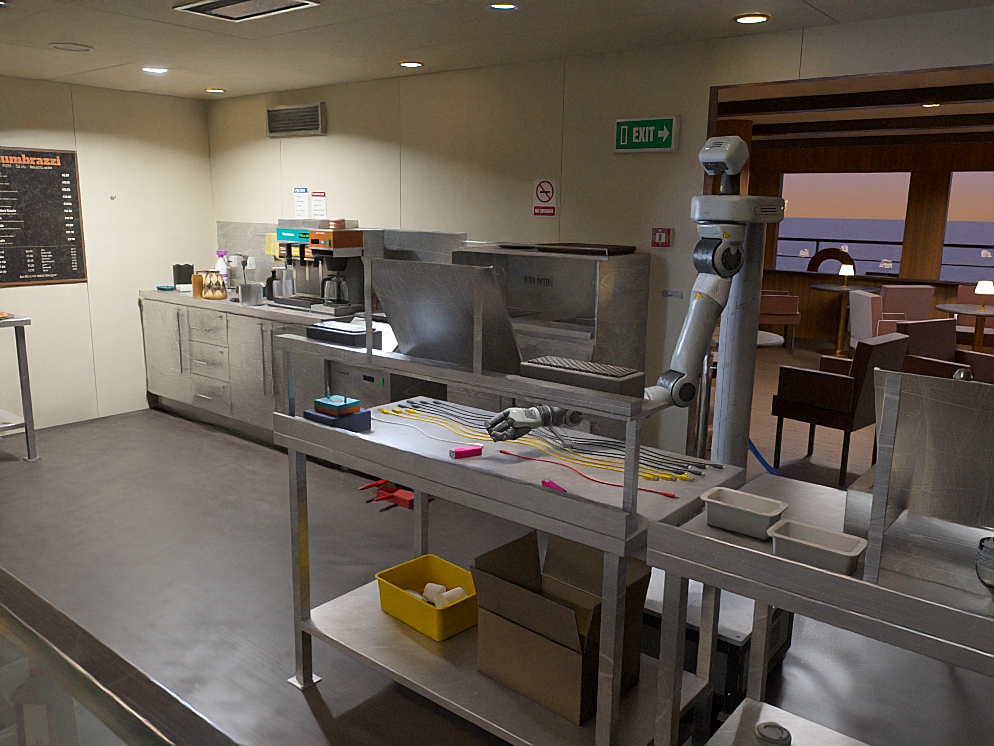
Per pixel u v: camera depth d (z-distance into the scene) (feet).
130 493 14.197
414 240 16.194
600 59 12.976
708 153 7.744
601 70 12.993
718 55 11.752
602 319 12.029
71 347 18.357
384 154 16.388
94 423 18.564
